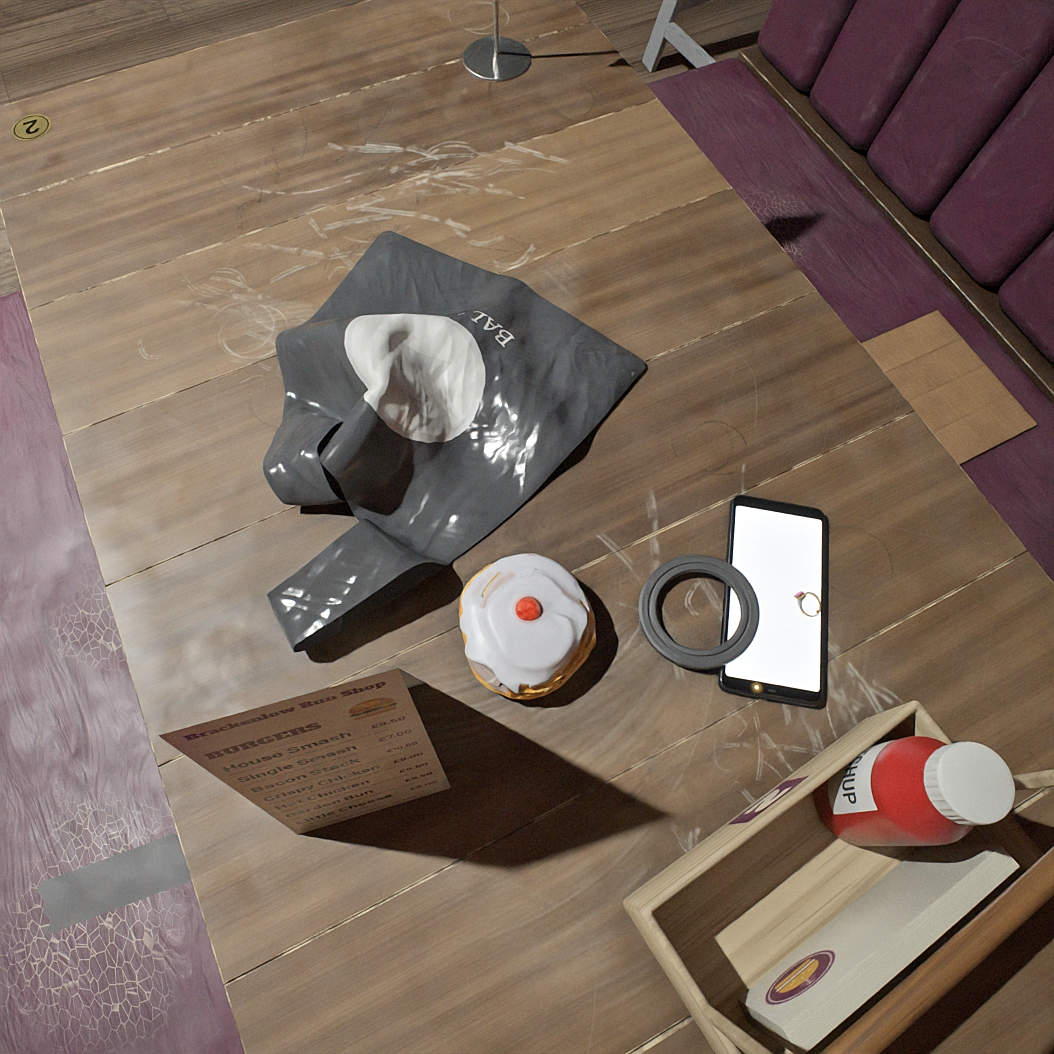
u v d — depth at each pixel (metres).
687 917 0.469
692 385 0.640
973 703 0.535
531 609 0.505
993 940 0.282
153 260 0.681
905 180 1.107
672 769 0.511
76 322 0.650
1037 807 0.506
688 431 0.621
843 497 0.600
